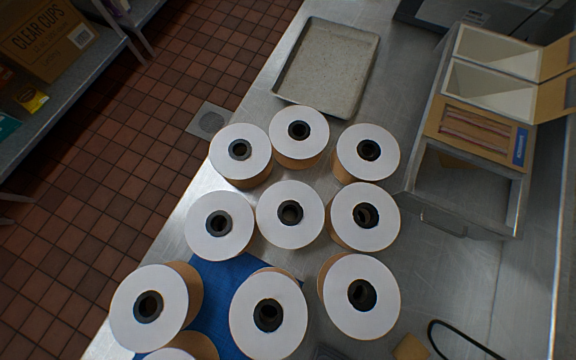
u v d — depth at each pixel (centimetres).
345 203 41.6
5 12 116.4
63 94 136.0
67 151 152.4
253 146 45.4
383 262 45.5
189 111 162.1
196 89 168.2
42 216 138.5
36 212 139.3
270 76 60.5
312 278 44.6
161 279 37.5
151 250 46.4
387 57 62.4
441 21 61.1
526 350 35.1
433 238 46.9
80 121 159.8
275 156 52.4
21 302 123.5
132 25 151.9
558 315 33.7
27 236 134.7
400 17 64.6
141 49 180.9
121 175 146.8
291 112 47.9
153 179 145.8
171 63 176.4
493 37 51.6
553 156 44.2
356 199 41.8
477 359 40.2
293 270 45.1
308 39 64.4
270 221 40.6
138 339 34.8
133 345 34.6
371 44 63.5
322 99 57.9
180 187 144.0
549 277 36.3
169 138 155.2
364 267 38.1
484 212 48.6
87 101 165.2
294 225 40.1
